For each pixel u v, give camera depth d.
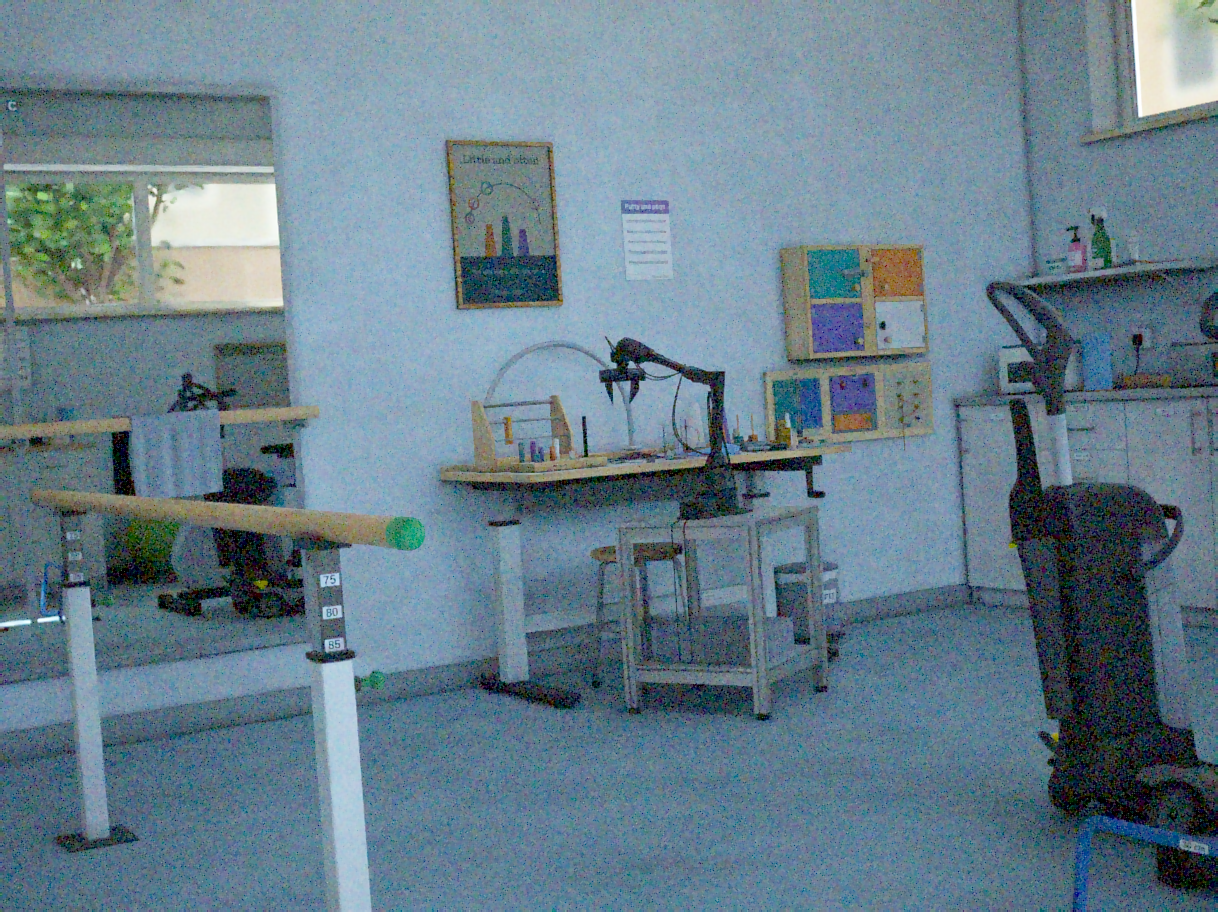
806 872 3.350
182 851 3.819
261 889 3.474
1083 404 6.373
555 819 3.904
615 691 5.524
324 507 5.513
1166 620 3.440
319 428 5.505
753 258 6.434
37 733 5.012
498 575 5.563
